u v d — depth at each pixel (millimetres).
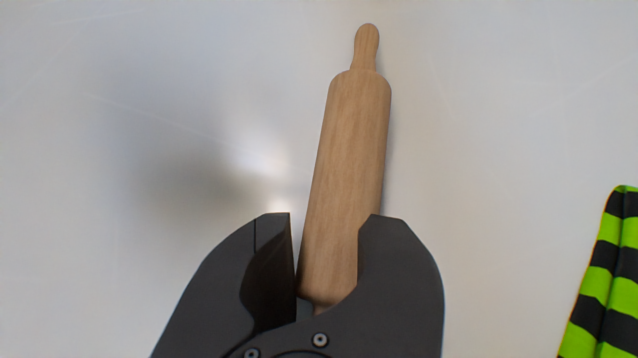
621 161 215
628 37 249
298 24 273
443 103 238
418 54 255
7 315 203
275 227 140
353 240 167
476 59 250
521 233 203
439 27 263
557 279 192
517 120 230
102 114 253
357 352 78
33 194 232
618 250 189
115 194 228
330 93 209
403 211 212
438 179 218
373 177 183
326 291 158
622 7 260
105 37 281
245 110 246
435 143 227
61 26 288
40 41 283
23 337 198
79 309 202
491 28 260
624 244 181
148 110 251
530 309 187
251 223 145
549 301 188
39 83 267
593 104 231
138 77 263
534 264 196
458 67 249
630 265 176
